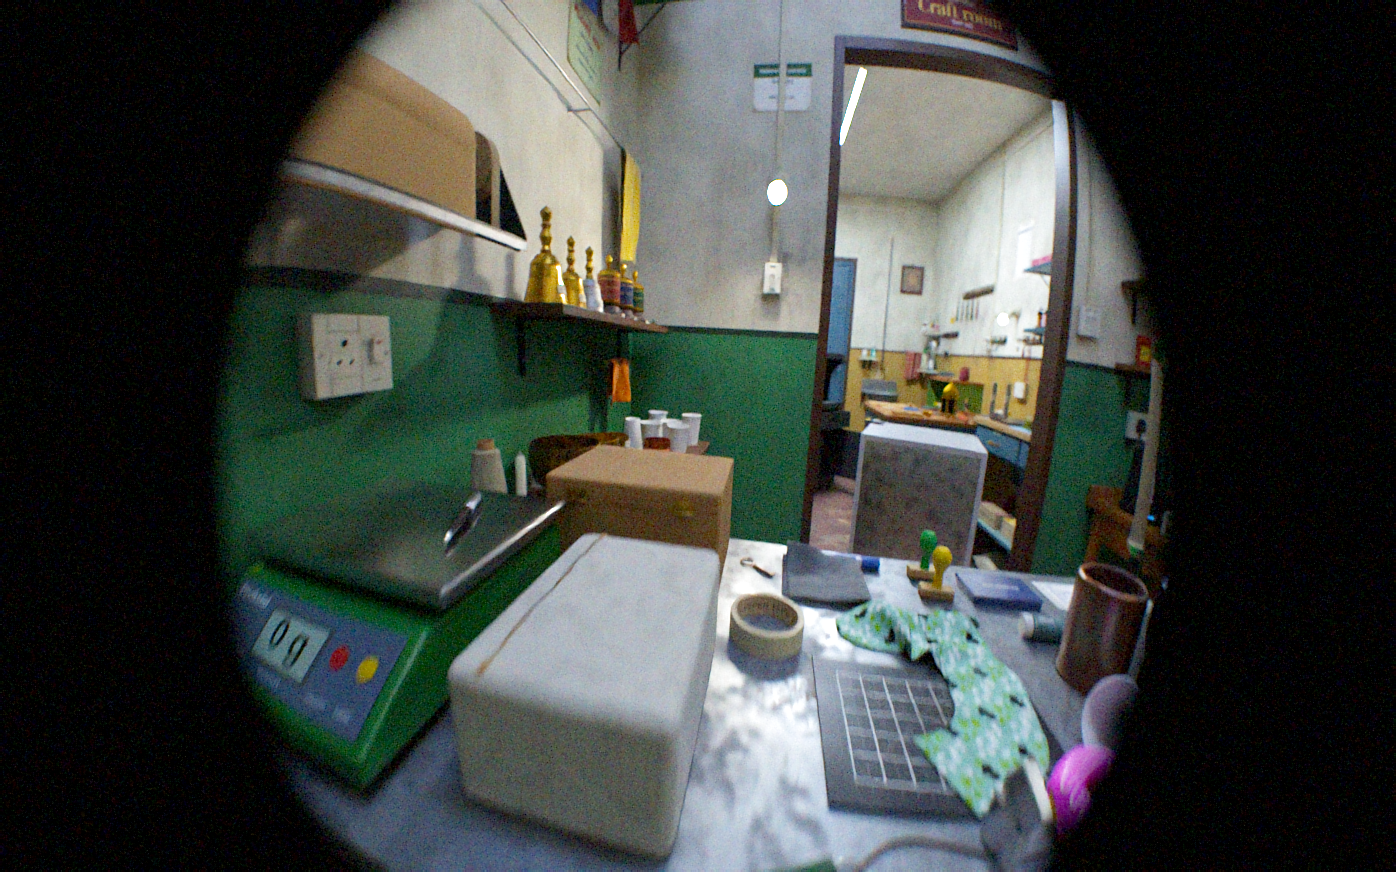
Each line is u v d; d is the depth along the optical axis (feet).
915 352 16.132
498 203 2.148
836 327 16.836
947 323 14.282
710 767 1.130
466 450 2.679
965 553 5.232
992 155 10.928
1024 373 9.054
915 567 2.194
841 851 0.917
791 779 1.102
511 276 3.002
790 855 0.911
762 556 2.362
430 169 1.631
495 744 0.914
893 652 1.621
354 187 1.212
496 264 2.817
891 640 1.663
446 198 1.744
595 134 4.122
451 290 2.418
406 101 1.446
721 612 1.833
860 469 5.762
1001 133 9.758
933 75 8.154
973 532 5.152
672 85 5.103
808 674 1.496
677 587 1.290
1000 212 10.535
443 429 2.457
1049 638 1.646
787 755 1.175
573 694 0.875
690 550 1.538
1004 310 10.427
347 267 1.723
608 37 4.147
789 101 4.889
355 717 0.940
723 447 5.820
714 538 1.808
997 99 8.375
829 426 12.946
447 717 1.203
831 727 1.256
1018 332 9.727
